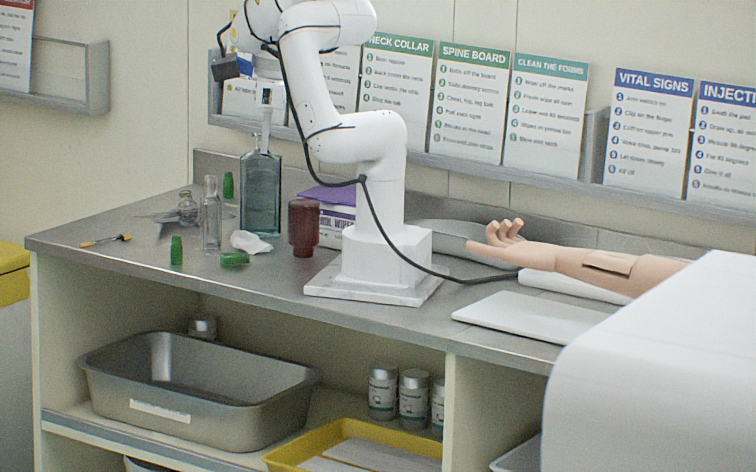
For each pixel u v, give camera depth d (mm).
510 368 3539
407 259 3520
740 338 2379
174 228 3926
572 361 2320
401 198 3563
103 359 4025
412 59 3865
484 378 3471
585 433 2298
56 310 3932
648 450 2264
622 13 3634
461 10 3816
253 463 3771
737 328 2412
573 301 3559
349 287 3550
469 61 3799
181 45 4203
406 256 3538
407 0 3878
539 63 3720
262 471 3679
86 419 3957
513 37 3767
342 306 3506
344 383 4126
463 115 3817
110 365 4043
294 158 4103
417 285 3569
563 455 2318
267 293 3564
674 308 2477
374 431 3865
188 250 3793
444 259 3775
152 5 4223
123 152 4350
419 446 3813
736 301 2508
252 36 3703
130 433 3835
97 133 4380
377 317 3455
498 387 3516
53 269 3905
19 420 4530
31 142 4492
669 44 3597
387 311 3486
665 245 3663
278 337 4196
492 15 3782
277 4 3641
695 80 3583
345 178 4024
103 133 4370
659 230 3684
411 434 3825
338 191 3847
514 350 3315
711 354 2325
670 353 2325
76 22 4347
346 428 3897
